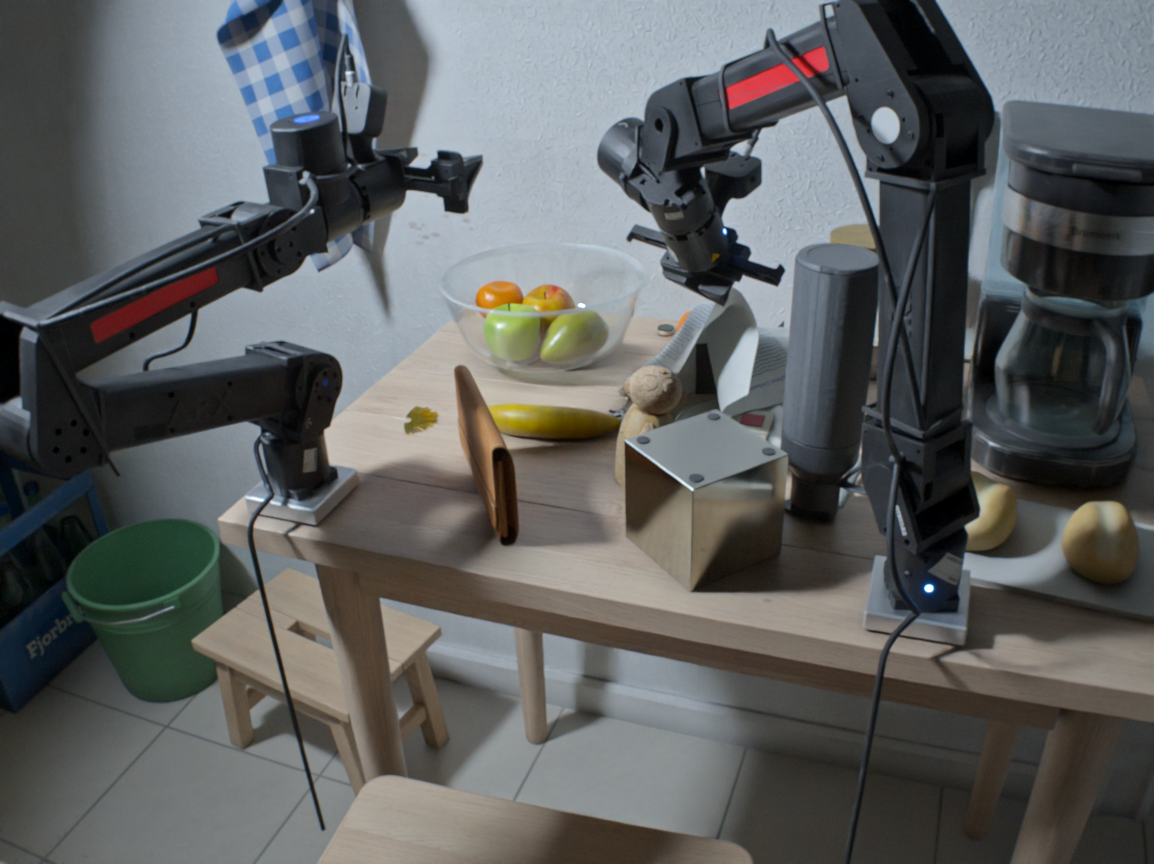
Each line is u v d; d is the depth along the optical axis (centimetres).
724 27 119.4
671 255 101.6
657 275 137.5
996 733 139.4
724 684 167.0
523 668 163.7
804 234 128.1
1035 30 107.7
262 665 155.0
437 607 100.7
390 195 96.0
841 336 83.4
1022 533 90.6
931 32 69.3
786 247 129.7
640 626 85.7
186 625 175.0
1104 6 103.9
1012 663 76.4
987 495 88.4
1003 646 78.2
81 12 148.0
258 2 126.3
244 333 166.5
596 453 106.8
